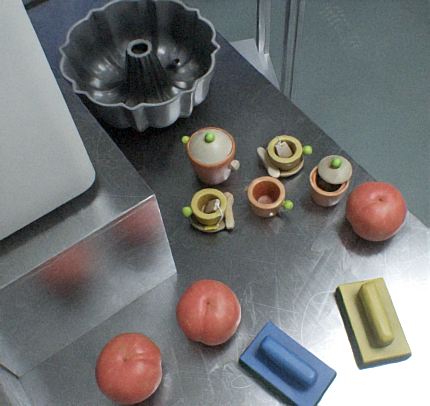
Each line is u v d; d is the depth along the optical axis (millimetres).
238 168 888
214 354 731
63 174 568
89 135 668
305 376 663
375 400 692
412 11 2300
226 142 820
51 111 501
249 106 956
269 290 775
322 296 767
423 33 2229
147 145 921
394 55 2174
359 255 797
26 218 581
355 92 2083
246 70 1002
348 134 1980
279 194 814
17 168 523
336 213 835
